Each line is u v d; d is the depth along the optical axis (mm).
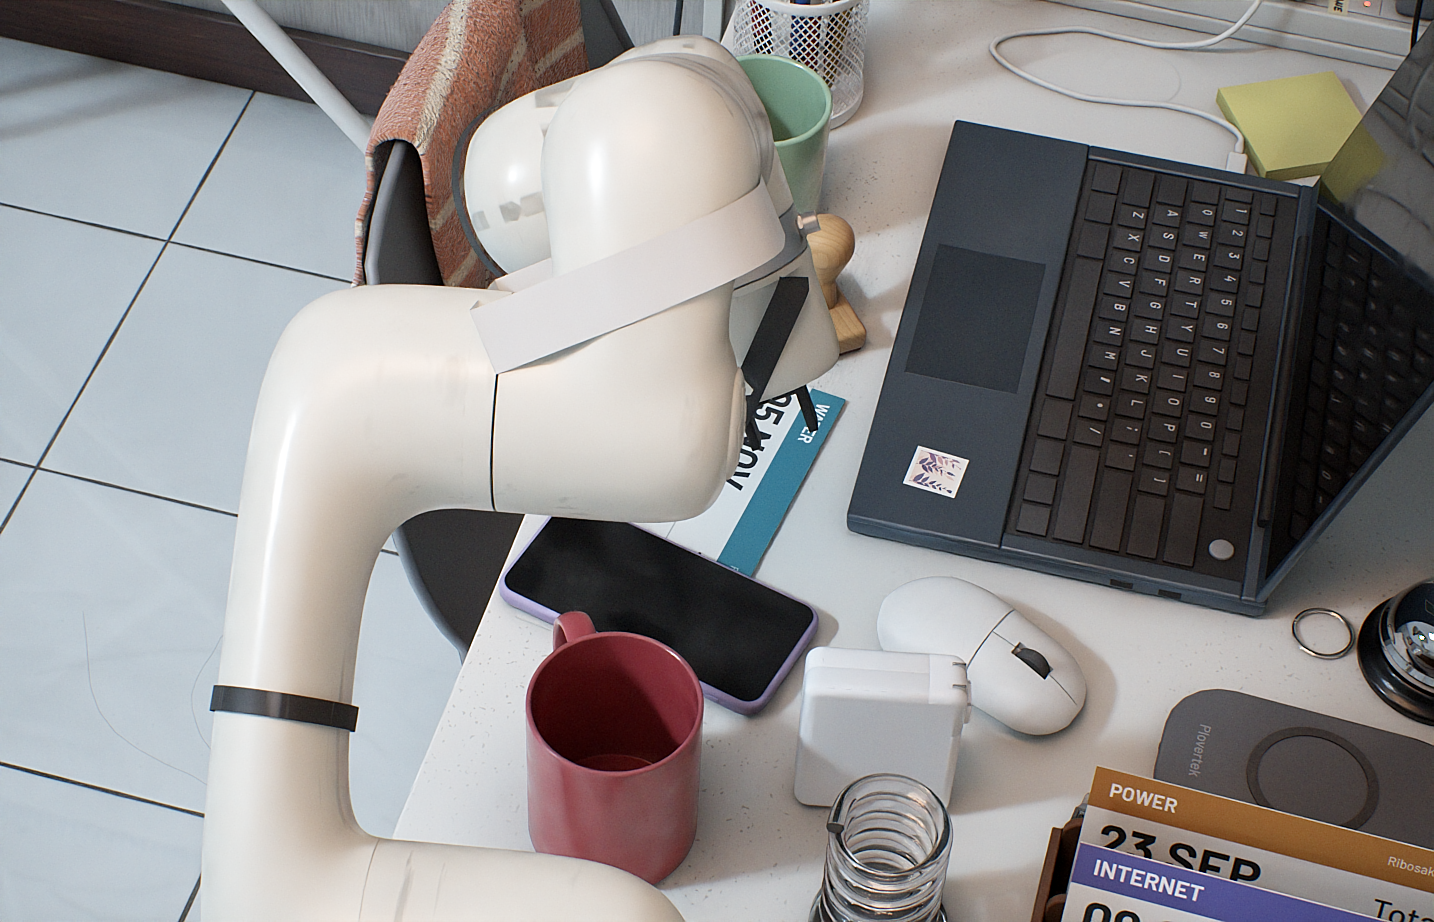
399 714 2271
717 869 1299
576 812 1241
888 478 1442
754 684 1356
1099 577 1412
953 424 1469
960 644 1346
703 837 1311
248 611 954
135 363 2520
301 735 950
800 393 1232
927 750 1281
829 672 1257
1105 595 1417
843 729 1272
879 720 1265
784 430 1482
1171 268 1555
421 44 1607
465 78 1584
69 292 2577
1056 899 1225
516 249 1090
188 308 2569
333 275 2604
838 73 1675
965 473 1446
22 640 2308
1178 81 1686
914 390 1484
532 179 1077
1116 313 1530
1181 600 1411
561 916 939
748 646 1372
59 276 2590
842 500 1454
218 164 2699
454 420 961
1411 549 1445
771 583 1415
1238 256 1563
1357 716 1372
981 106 1664
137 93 2764
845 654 1264
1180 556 1415
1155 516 1433
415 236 1583
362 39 2697
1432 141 1407
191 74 2775
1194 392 1492
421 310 973
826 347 1222
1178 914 1204
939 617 1356
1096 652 1393
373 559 990
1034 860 1309
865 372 1515
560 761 1219
